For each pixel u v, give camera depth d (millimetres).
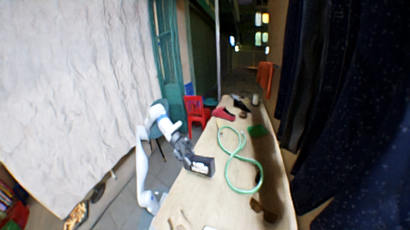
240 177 472
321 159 121
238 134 737
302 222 214
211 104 2234
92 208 663
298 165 218
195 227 305
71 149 474
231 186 426
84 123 621
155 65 1562
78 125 562
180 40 1984
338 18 64
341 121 83
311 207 123
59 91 347
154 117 459
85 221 506
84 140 631
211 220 326
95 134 756
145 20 1207
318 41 166
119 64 997
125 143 1204
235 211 344
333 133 98
